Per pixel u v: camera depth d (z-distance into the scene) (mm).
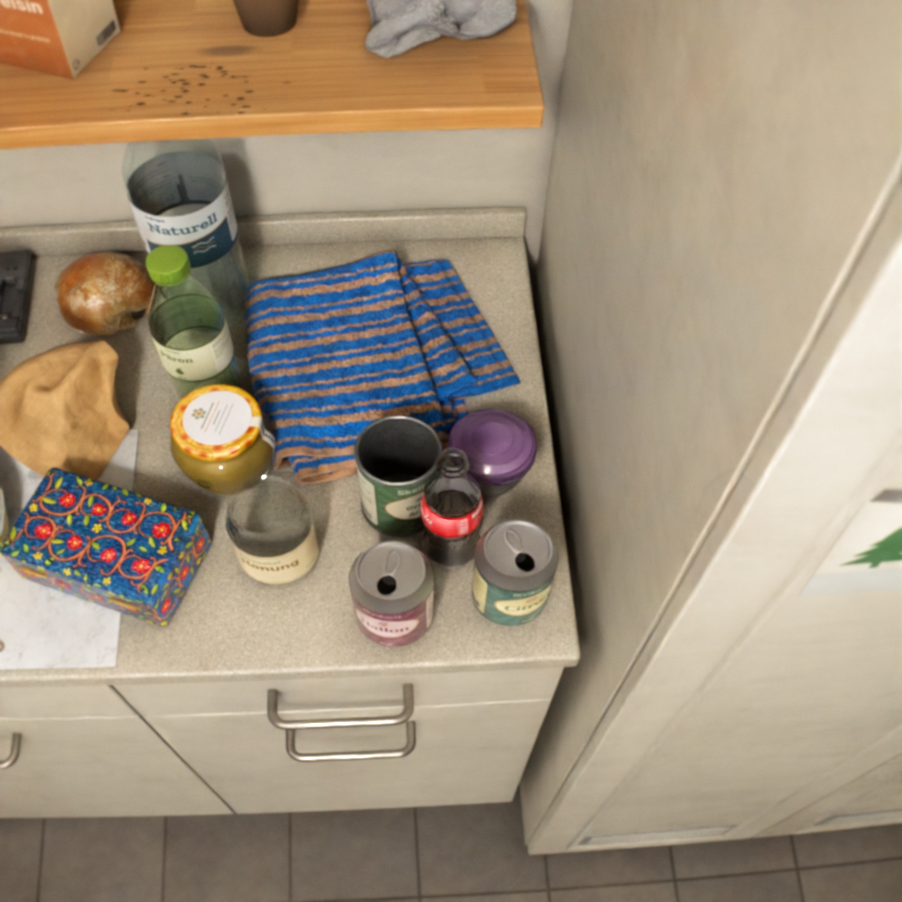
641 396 725
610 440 841
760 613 657
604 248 827
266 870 1635
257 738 1175
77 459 987
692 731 935
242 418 932
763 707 876
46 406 979
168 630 919
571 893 1626
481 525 983
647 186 676
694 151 566
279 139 1045
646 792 1196
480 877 1637
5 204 1095
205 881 1622
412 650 915
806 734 985
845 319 388
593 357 898
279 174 1088
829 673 797
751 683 805
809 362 425
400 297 1078
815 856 1660
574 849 1583
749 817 1439
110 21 781
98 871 1624
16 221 1120
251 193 1110
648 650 743
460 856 1655
